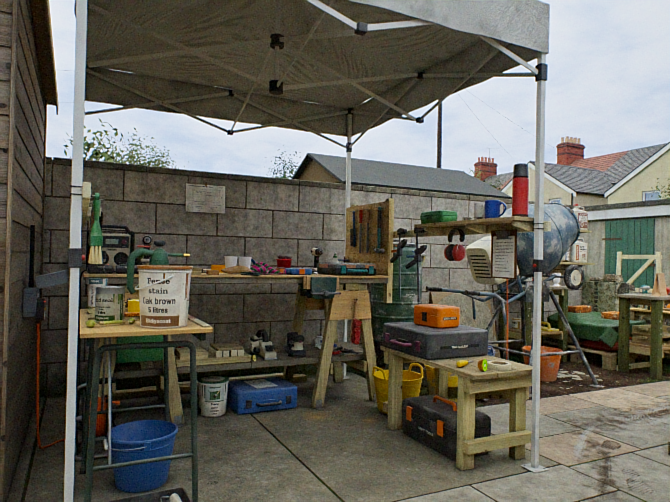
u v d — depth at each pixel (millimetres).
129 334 1704
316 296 3209
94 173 3623
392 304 4202
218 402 3140
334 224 4450
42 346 3483
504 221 2531
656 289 4578
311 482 2252
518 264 4191
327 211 4420
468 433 2425
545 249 4001
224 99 3813
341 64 3625
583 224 5619
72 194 1579
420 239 4846
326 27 3264
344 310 3436
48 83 3189
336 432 2905
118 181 3692
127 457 2095
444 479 2313
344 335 4213
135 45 3293
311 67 3714
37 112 2881
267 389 3269
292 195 4279
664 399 3775
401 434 2894
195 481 1856
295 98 4039
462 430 2414
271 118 3969
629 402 3660
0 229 1812
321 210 4395
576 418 3259
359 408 3378
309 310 4346
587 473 2415
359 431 2930
